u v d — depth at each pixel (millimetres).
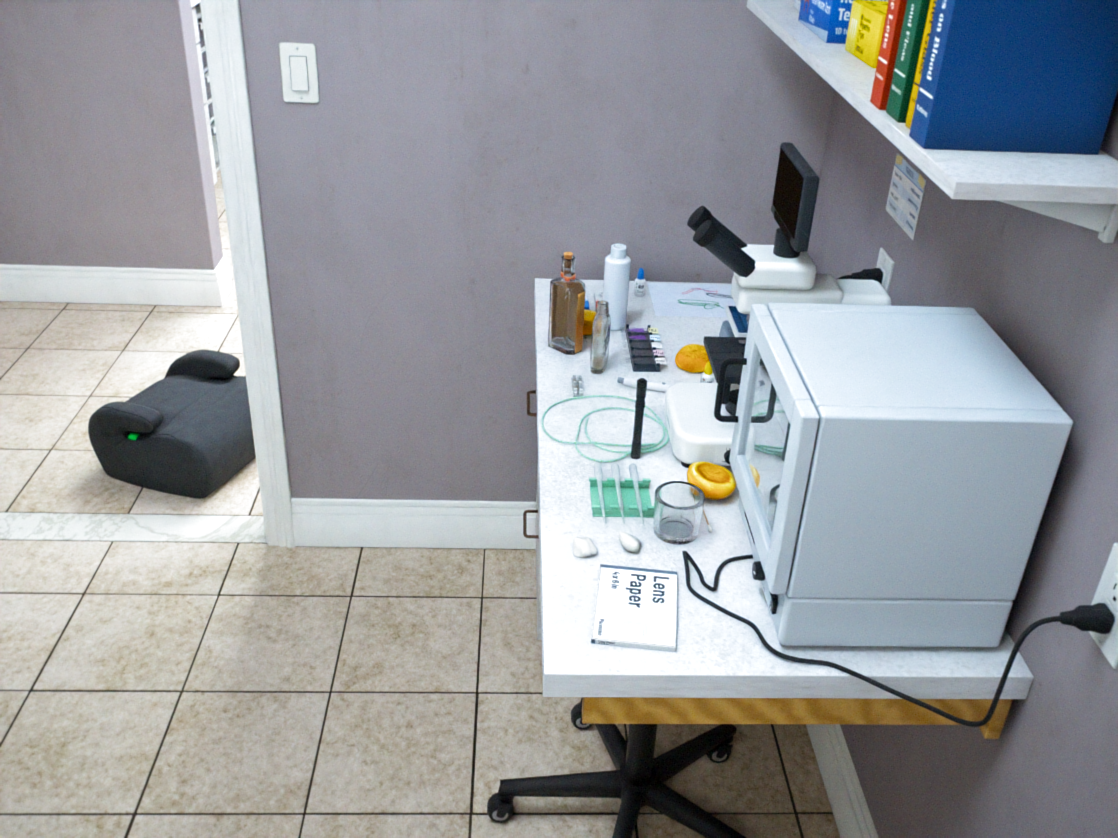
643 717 1302
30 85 3461
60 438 3053
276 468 2549
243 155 2164
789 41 1664
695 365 1931
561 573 1424
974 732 1455
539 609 2222
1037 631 1288
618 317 2067
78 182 3628
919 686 1292
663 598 1376
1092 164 1097
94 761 2058
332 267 2309
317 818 1967
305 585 2539
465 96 2136
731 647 1313
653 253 2321
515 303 2368
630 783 1920
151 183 3640
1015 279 1362
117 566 2569
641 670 1271
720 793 2059
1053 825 1241
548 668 1267
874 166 1907
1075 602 1203
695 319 2149
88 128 3538
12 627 2370
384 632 2410
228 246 4374
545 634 1318
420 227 2271
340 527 2640
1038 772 1278
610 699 1284
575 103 2151
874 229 1900
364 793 2021
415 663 2329
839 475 1179
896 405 1168
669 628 1327
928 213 1653
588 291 2247
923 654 1318
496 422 2522
